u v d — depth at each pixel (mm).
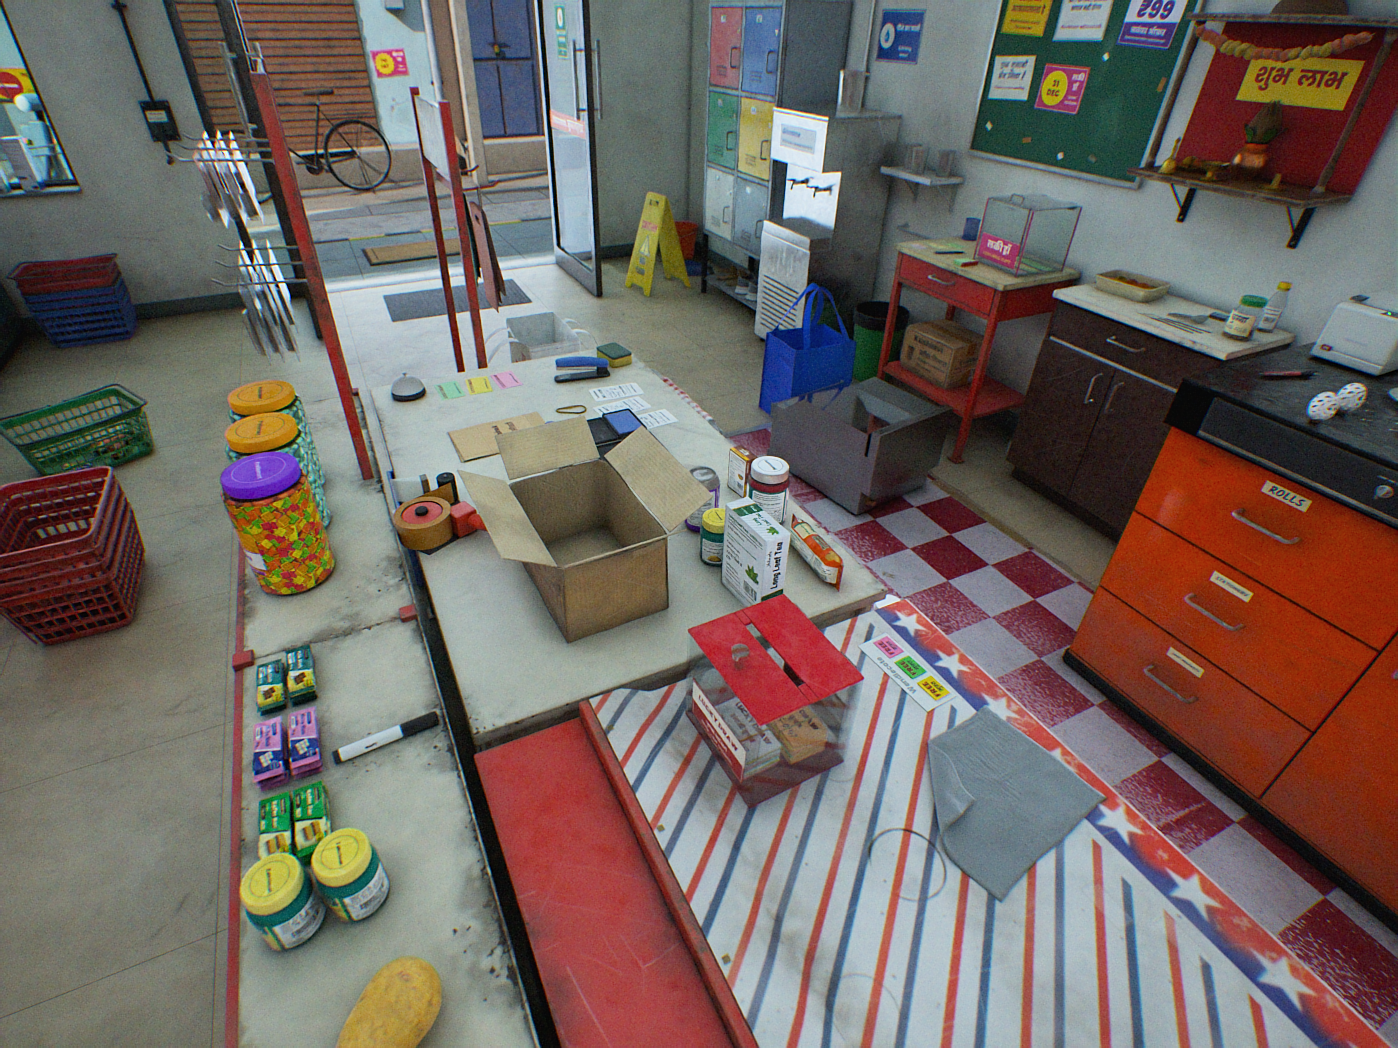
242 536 1107
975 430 3344
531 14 8207
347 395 1341
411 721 950
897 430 2554
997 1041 690
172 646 2165
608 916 784
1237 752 1737
